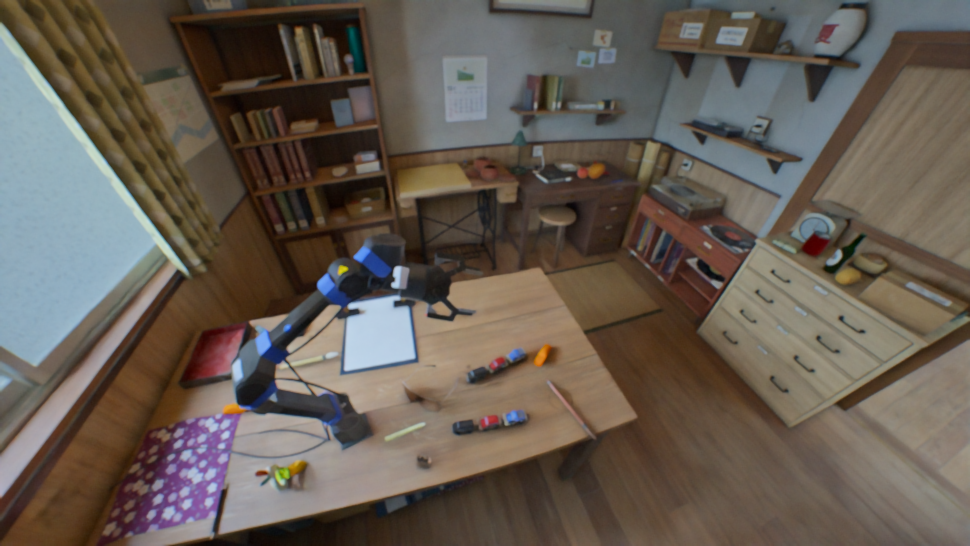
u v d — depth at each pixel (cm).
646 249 238.8
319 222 197.3
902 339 96.3
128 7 92.2
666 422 149.1
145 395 81.4
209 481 68.0
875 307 104.0
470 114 206.8
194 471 69.6
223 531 60.1
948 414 139.9
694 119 194.9
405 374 96.3
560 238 251.6
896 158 113.8
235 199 156.0
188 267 107.3
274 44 148.7
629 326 202.6
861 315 107.7
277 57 152.9
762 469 127.1
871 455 127.2
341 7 127.5
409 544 110.8
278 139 156.6
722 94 187.6
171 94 111.8
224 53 143.9
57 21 64.9
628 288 232.1
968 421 136.0
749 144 168.1
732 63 163.4
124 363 76.7
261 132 159.2
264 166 169.4
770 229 176.4
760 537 106.8
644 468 132.1
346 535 112.3
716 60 185.3
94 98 73.0
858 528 105.5
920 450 126.8
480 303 121.4
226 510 63.5
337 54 153.5
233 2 119.0
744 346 162.3
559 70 202.0
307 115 176.7
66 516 54.7
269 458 73.7
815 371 126.9
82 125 71.2
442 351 103.6
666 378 169.9
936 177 103.5
